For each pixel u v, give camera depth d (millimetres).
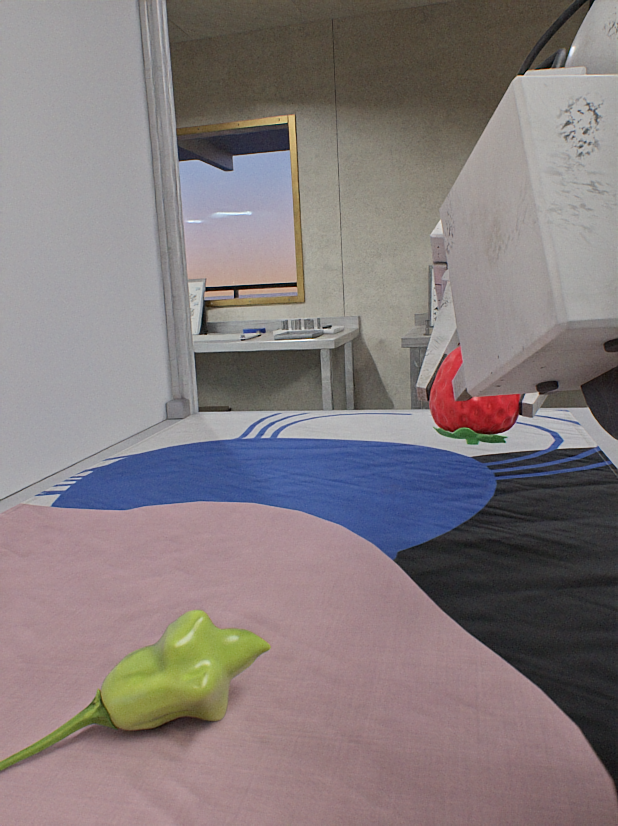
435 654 347
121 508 612
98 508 616
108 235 872
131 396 928
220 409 3551
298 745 284
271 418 998
